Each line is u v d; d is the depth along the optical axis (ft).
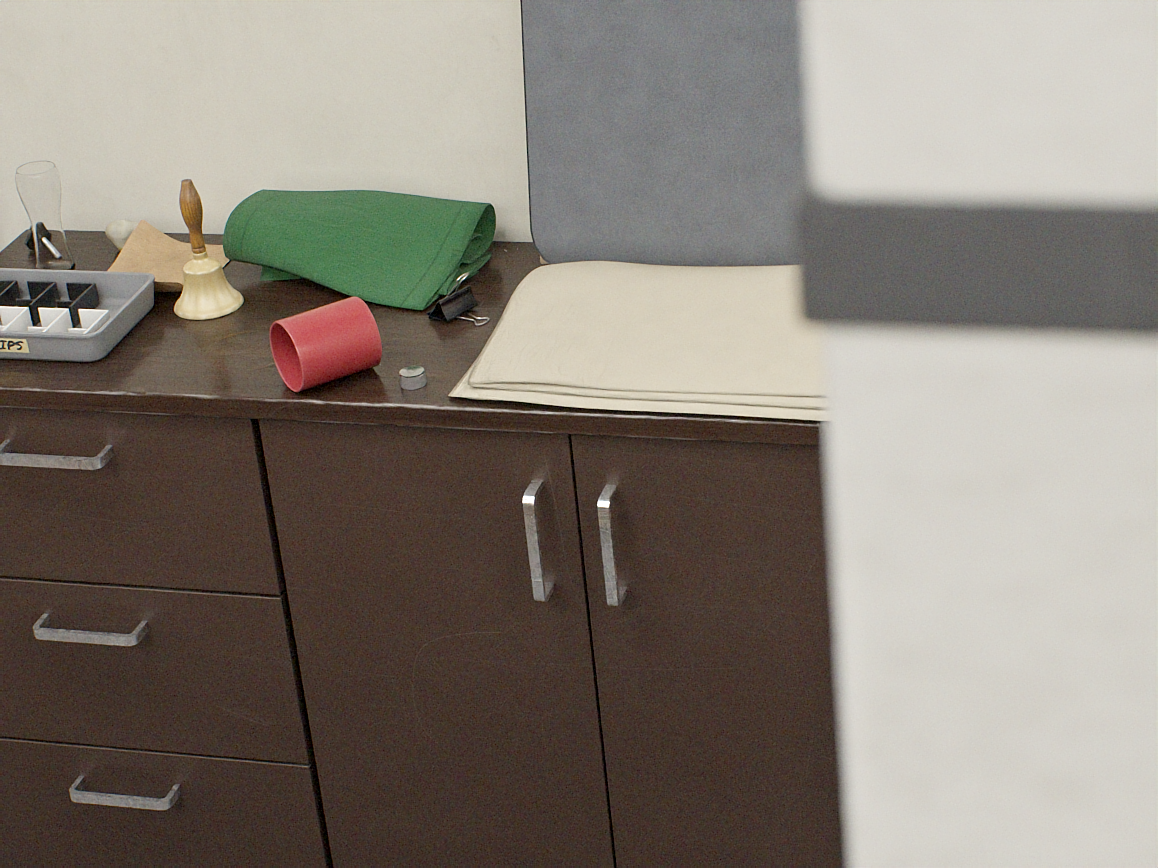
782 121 9.371
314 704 9.752
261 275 10.076
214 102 10.292
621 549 9.039
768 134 9.398
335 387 9.142
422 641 9.470
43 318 9.781
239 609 9.636
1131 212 0.783
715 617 9.064
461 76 9.938
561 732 9.490
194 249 9.770
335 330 9.044
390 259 9.868
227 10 10.083
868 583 0.875
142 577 9.692
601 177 9.631
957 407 0.835
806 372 8.794
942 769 0.903
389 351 9.373
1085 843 0.901
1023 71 0.776
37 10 10.318
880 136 0.798
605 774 9.548
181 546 9.572
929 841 0.919
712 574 8.983
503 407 8.874
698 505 8.866
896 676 0.890
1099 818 0.894
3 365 9.577
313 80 10.123
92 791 10.277
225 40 10.147
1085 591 0.853
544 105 9.628
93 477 9.533
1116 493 0.833
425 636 9.455
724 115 9.421
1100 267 0.793
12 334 9.521
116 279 9.949
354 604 9.476
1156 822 0.888
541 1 9.514
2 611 9.963
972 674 0.881
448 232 9.913
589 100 9.560
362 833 9.988
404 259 9.865
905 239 0.807
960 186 0.798
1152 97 0.768
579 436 8.868
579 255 9.761
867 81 0.791
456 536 9.207
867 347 0.833
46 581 9.840
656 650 9.200
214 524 9.481
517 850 9.814
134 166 10.536
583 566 9.138
